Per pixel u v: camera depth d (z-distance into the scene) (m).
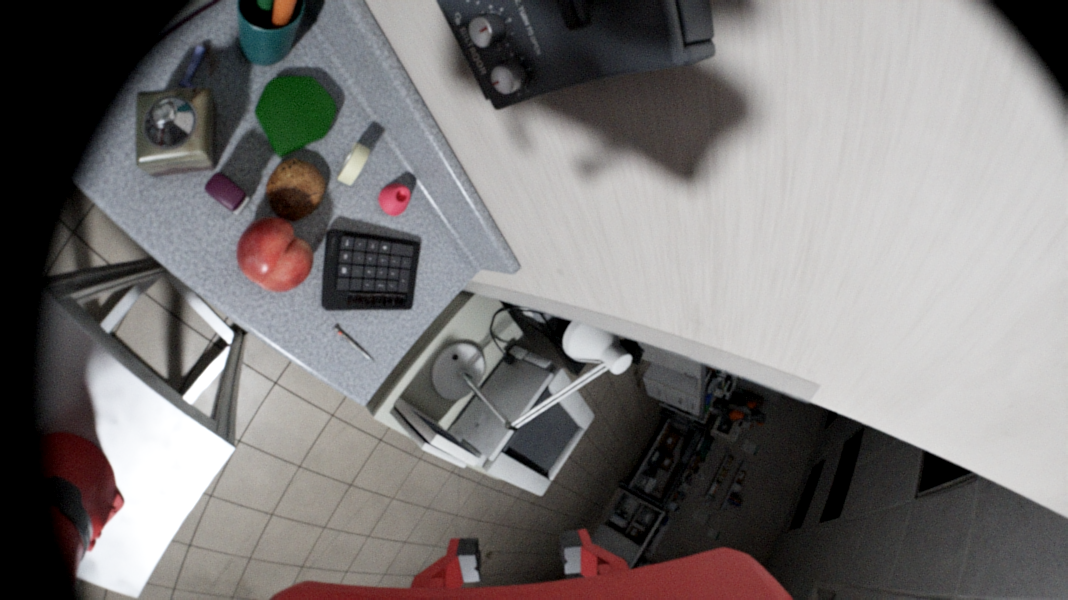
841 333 0.244
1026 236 0.073
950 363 0.176
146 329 0.417
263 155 0.195
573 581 0.104
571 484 3.379
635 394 3.934
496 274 0.571
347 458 1.225
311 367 0.349
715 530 4.495
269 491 0.918
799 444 4.726
